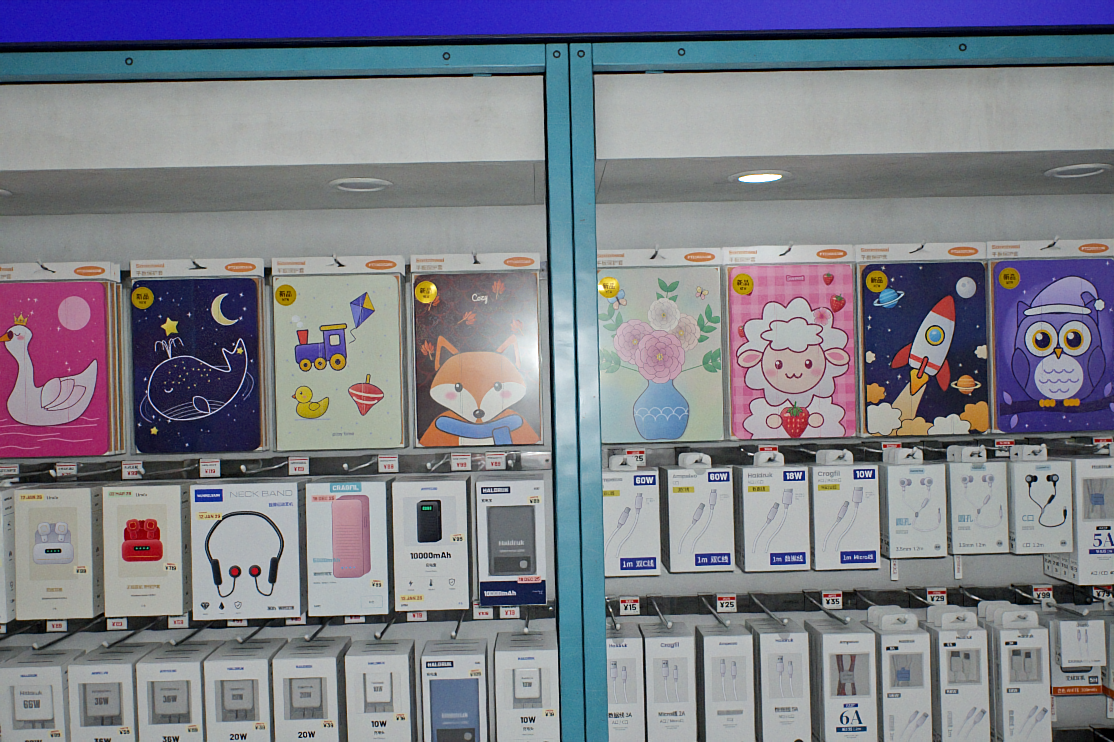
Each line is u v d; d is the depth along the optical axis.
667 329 1.565
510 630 1.752
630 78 1.419
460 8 1.379
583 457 1.375
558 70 1.383
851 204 1.777
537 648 1.505
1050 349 1.579
